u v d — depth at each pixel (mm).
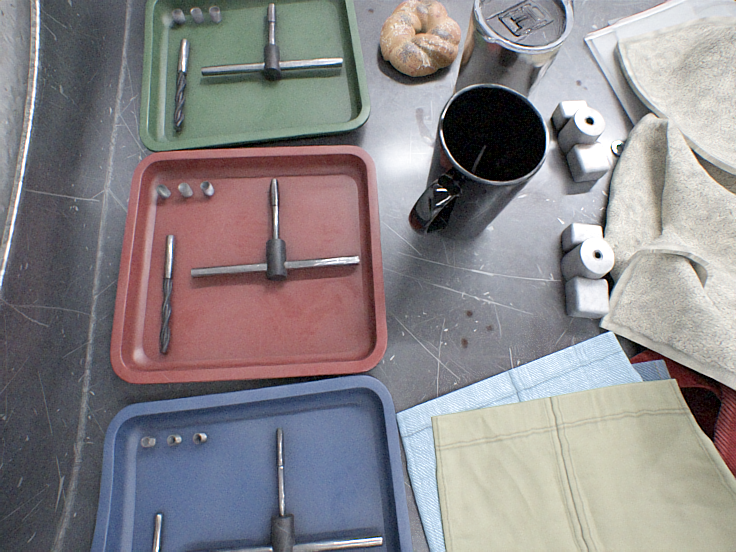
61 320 326
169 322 366
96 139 393
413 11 450
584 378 357
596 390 352
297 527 320
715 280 360
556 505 325
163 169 404
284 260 372
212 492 326
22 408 286
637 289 364
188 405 328
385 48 443
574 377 357
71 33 371
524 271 391
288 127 428
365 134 433
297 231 394
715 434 321
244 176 410
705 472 319
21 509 289
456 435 339
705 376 350
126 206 402
